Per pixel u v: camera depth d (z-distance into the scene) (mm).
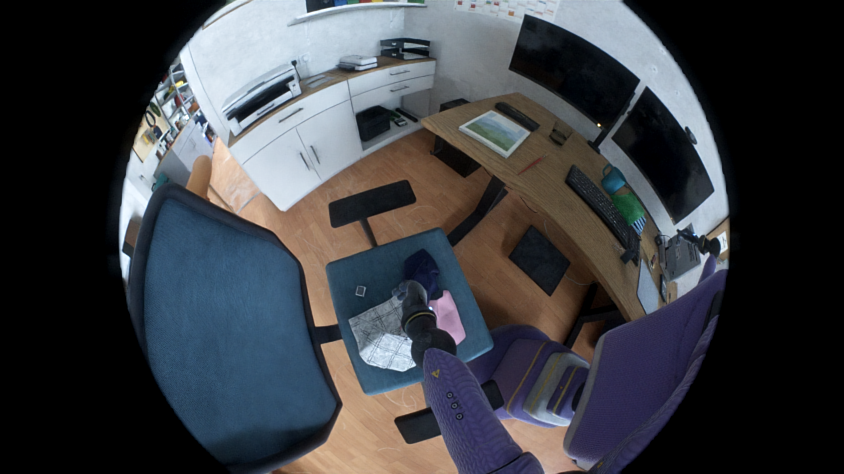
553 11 279
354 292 559
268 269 310
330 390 338
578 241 386
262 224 1134
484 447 90
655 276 353
